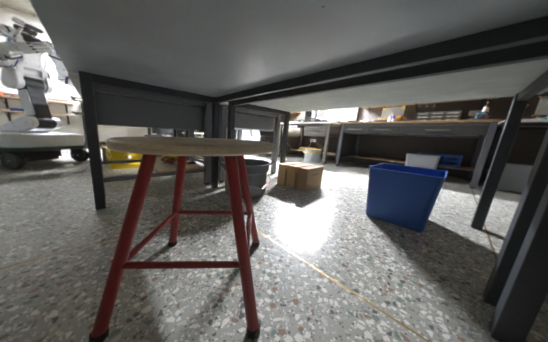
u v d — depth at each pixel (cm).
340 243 62.7
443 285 46.4
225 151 25.8
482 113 142.5
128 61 55.7
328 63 49.8
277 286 43.6
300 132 354.5
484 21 29.9
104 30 38.5
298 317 36.3
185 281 43.7
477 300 42.4
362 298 41.4
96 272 45.1
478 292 44.7
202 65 56.0
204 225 70.3
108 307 30.4
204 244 58.4
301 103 111.6
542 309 40.9
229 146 26.1
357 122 213.1
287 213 84.9
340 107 119.1
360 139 274.4
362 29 33.7
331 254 56.6
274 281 45.0
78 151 180.5
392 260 55.1
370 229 73.6
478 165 148.2
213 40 40.4
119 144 24.5
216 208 86.6
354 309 38.6
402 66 42.1
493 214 96.3
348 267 51.2
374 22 31.5
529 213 36.5
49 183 111.2
